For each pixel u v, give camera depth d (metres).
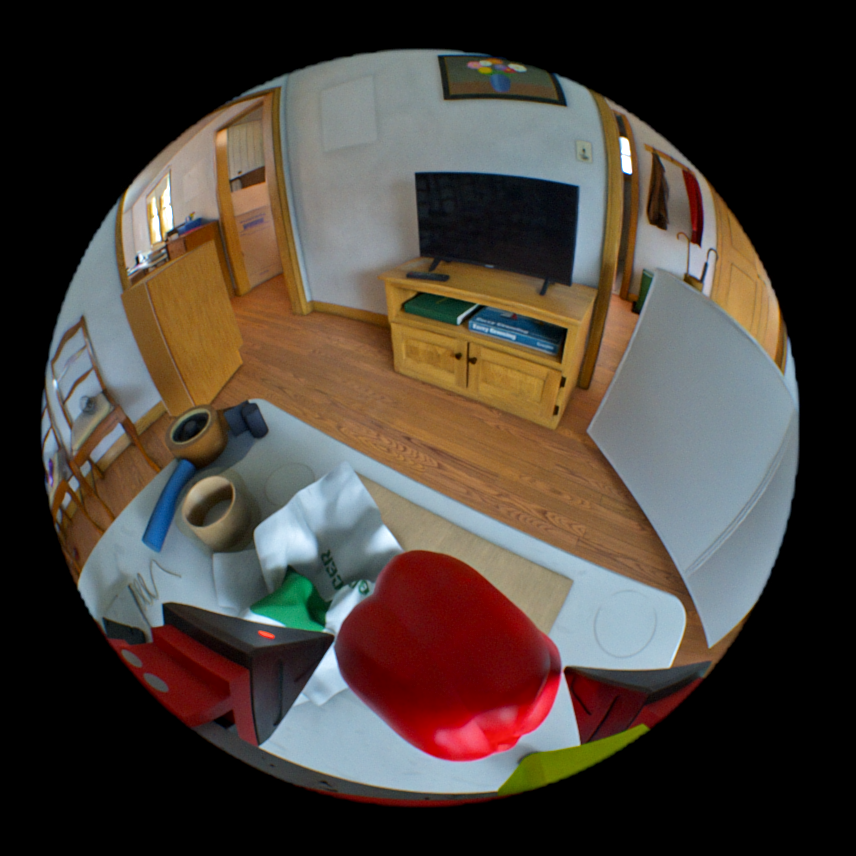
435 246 1.471
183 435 0.470
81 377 1.097
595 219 1.152
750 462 0.627
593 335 1.504
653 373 1.023
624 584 0.308
